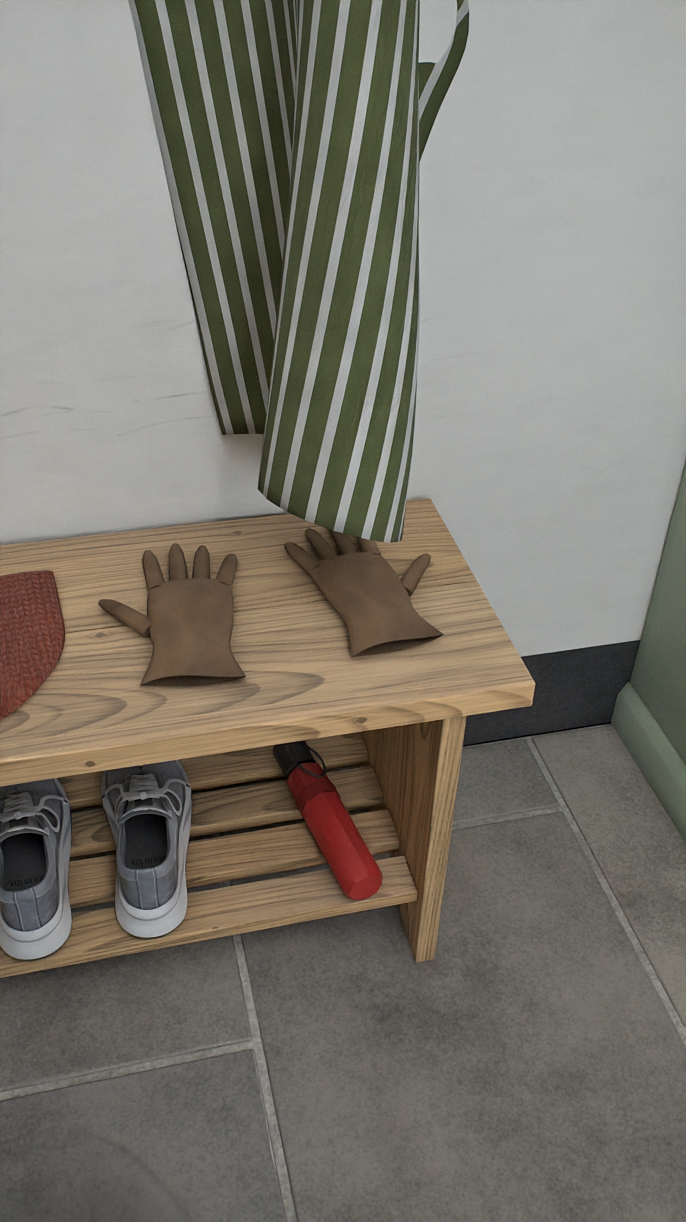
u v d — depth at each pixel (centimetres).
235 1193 109.3
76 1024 123.5
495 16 99.6
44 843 118.7
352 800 135.4
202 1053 121.5
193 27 93.4
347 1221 107.4
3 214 100.2
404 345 92.3
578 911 137.2
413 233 89.6
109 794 130.8
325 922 135.1
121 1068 119.9
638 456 134.8
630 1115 116.5
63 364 110.3
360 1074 119.5
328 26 80.9
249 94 95.8
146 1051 121.1
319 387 92.9
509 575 141.8
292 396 94.5
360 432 93.9
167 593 110.2
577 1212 108.6
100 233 103.3
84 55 93.8
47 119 96.2
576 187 111.5
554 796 152.5
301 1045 122.0
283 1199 109.3
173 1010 125.1
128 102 96.9
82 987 127.2
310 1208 108.3
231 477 123.0
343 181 85.3
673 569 143.0
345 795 136.0
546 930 134.8
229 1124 114.8
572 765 157.3
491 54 101.6
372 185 85.5
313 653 106.2
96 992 126.7
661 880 141.3
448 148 106.0
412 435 96.9
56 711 99.0
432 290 114.8
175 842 122.3
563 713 160.9
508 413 126.4
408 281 90.6
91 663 104.4
